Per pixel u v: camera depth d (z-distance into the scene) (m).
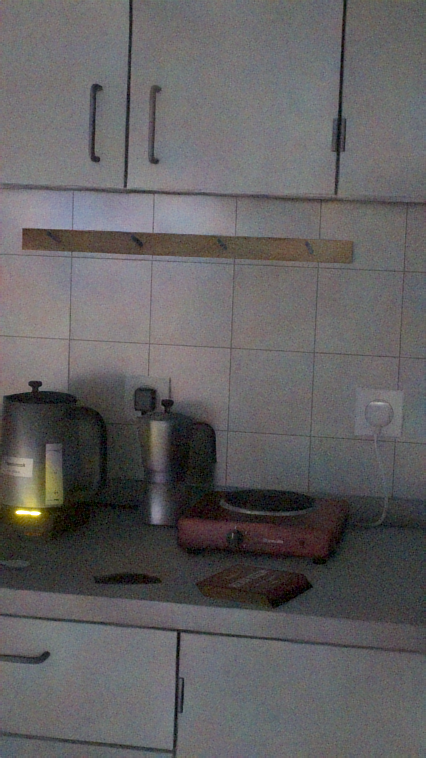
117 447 2.633
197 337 2.584
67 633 2.033
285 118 2.189
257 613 1.967
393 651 1.948
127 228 2.587
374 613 1.973
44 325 2.635
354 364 2.536
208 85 2.206
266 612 1.965
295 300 2.544
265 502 2.339
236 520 2.250
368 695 1.960
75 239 2.589
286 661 1.977
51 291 2.626
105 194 2.589
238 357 2.573
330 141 2.180
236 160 2.210
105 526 2.457
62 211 2.607
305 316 2.543
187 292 2.579
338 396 2.547
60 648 2.037
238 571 2.108
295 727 1.984
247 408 2.580
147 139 2.233
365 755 1.970
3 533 2.323
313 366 2.550
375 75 2.157
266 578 2.073
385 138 2.164
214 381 2.586
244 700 1.994
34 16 2.247
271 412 2.572
